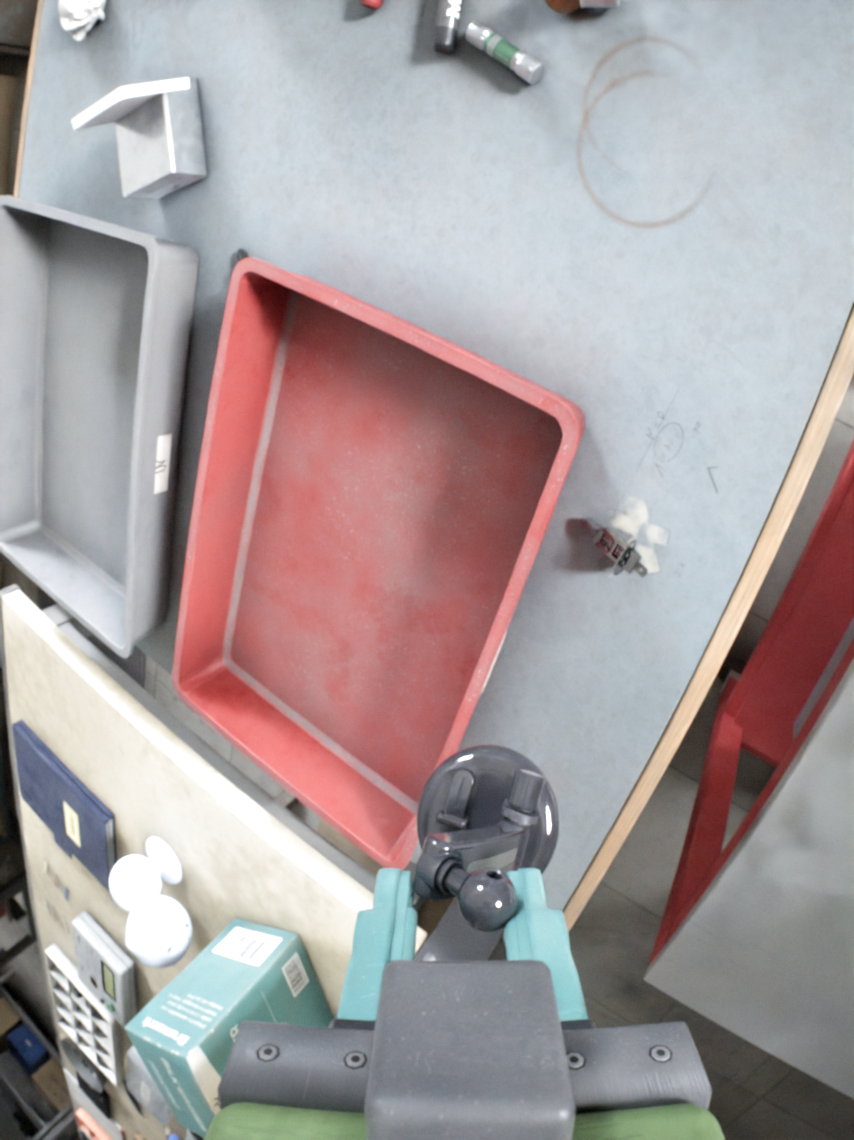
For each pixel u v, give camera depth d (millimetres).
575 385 417
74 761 802
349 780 578
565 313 409
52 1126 3324
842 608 837
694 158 346
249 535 586
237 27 467
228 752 1939
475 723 521
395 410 484
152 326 511
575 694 472
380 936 172
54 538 752
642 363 393
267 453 554
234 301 458
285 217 491
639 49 342
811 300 335
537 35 368
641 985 1424
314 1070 117
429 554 500
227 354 475
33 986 3917
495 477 458
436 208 431
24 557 714
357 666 563
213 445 506
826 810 477
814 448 355
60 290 644
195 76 498
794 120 313
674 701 435
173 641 687
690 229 358
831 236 321
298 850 632
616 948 1432
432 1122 85
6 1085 3472
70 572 713
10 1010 3882
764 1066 1307
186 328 555
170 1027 554
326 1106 110
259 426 541
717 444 383
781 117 316
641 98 350
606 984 1473
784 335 348
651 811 1305
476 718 519
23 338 660
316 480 535
